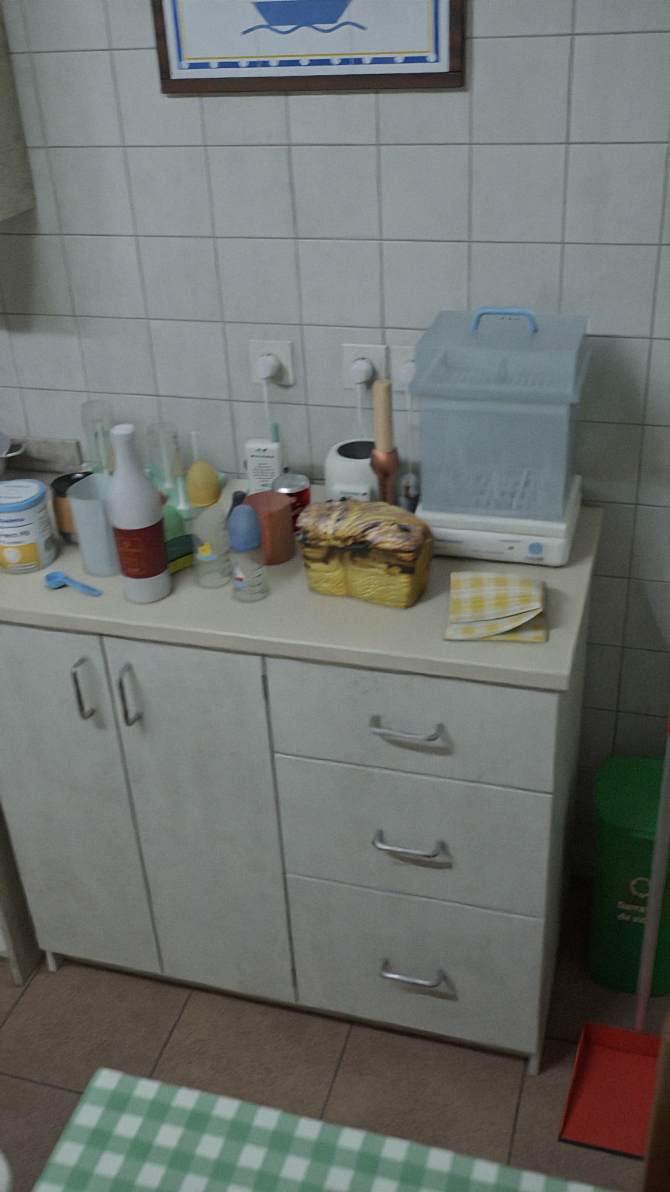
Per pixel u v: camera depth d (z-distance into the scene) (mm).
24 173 1992
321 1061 2092
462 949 1907
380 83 1749
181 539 1914
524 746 1657
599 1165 1890
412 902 1885
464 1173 1102
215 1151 1136
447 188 1818
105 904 2123
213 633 1705
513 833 1747
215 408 2142
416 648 1635
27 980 2293
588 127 1713
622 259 1794
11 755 1991
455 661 1604
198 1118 1168
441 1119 1978
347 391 2046
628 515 2008
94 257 2058
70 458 2273
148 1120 1169
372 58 1737
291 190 1893
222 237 1970
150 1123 1166
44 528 1885
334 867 1897
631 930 2098
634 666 2159
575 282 1833
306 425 2105
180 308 2059
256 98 1834
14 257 2105
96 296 2097
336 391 2052
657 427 1914
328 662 1685
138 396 2178
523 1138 1939
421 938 1922
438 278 1895
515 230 1820
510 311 1715
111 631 1762
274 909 1993
